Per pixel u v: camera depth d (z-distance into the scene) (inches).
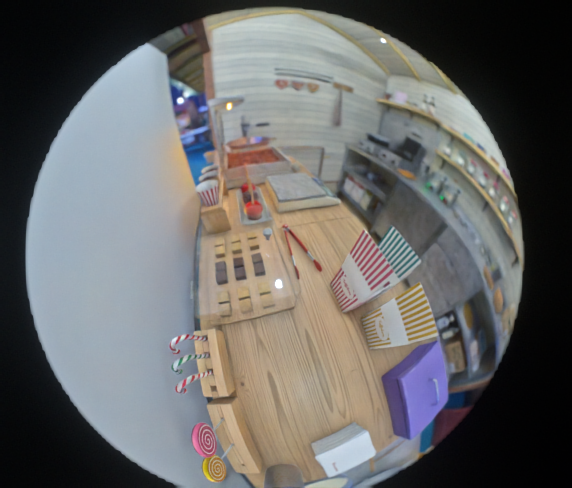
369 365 10.41
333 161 70.38
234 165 30.24
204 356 9.13
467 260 18.92
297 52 18.94
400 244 8.88
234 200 25.94
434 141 25.41
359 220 74.32
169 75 21.45
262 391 9.80
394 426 4.58
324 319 13.75
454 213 27.63
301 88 35.67
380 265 8.02
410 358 8.87
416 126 29.83
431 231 32.74
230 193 27.58
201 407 10.50
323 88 35.48
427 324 5.32
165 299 13.90
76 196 2.96
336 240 19.84
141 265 10.96
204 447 2.56
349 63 20.69
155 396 5.87
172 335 12.83
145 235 12.28
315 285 16.01
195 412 8.96
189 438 5.07
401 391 6.10
